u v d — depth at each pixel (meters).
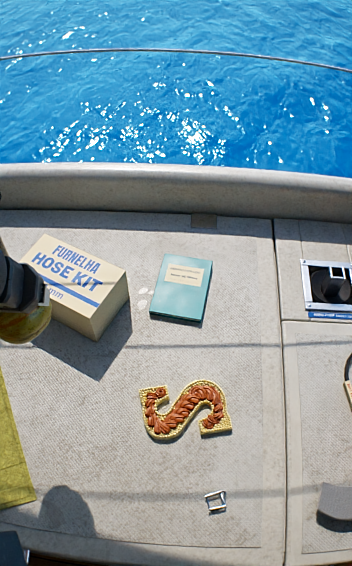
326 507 0.665
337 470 0.723
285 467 0.753
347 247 0.999
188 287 0.919
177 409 0.778
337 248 0.996
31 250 0.876
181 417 0.769
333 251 0.991
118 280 0.835
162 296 0.908
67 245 0.881
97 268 0.849
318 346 0.858
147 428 0.764
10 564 0.236
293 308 0.908
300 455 0.743
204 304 0.911
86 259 0.861
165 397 0.793
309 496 0.701
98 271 0.845
